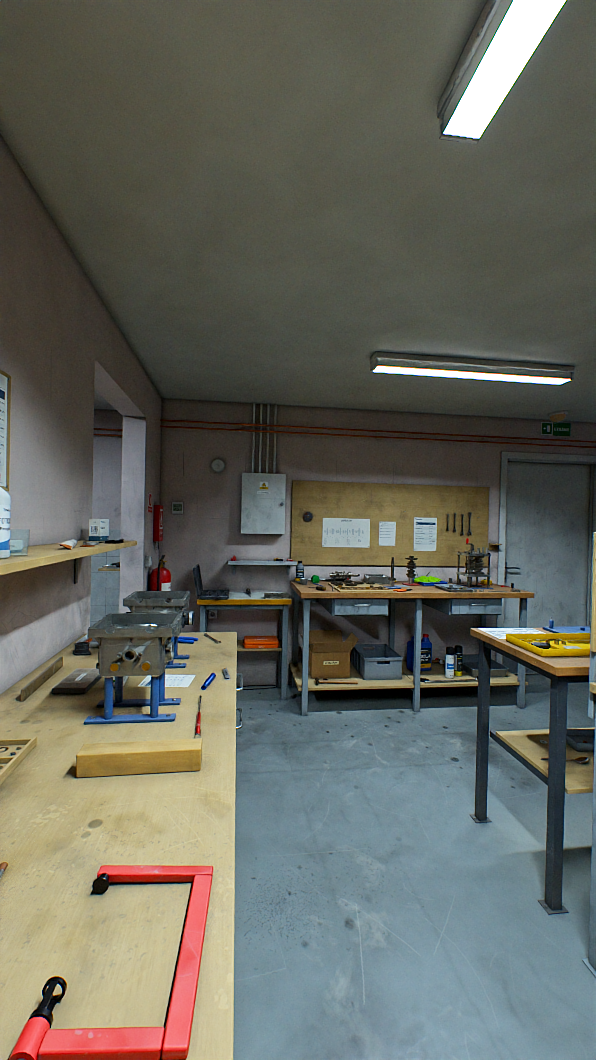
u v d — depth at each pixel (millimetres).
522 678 3490
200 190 1383
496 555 4135
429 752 2780
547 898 1663
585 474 4361
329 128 1157
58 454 1619
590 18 895
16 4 893
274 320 2257
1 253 1210
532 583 4302
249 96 1075
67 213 1500
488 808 2237
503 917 1612
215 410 3789
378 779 2472
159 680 1197
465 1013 1291
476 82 944
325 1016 1275
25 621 1391
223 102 1091
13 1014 443
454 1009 1301
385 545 3977
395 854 1910
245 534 3834
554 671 1608
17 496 1325
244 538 3833
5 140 1215
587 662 1665
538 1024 1266
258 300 2058
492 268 1764
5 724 1064
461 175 1302
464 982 1379
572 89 1040
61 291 1616
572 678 1645
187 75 1027
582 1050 1205
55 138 1205
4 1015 442
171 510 3751
